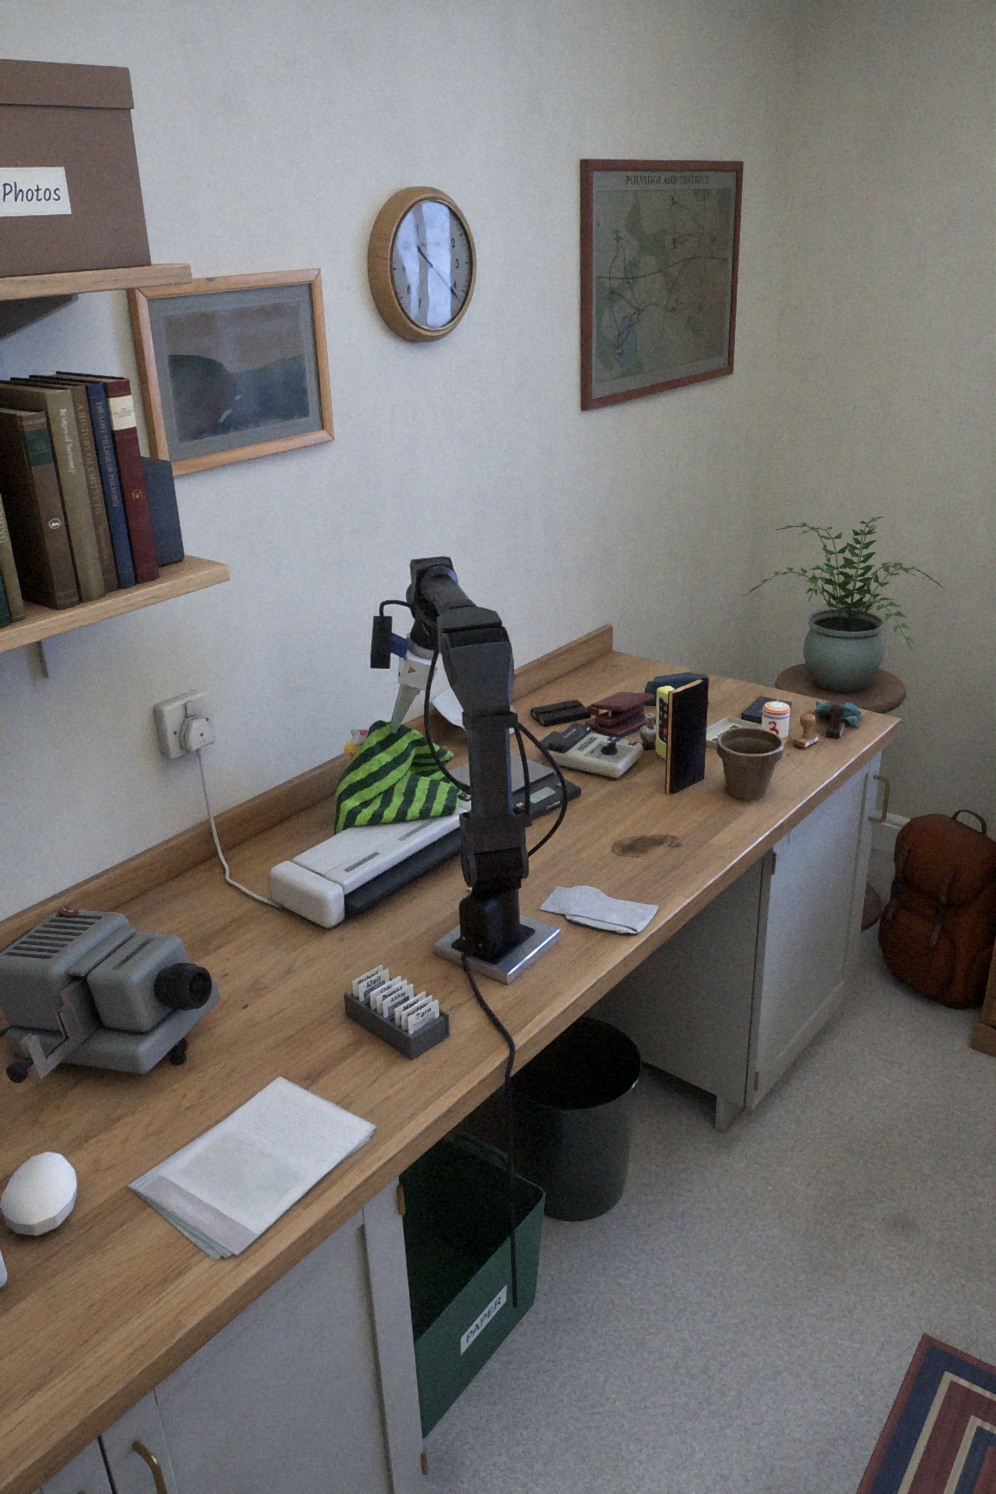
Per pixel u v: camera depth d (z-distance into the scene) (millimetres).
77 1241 1187
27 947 1421
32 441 1266
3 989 1407
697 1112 2392
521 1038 1458
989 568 2864
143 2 1474
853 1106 2392
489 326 2134
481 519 2249
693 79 2447
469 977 1545
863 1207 2151
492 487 2252
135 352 1587
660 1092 2450
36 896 1670
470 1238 2058
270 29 1628
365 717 2125
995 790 3049
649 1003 2338
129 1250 1175
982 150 2560
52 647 1583
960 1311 1942
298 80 1685
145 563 1424
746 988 2164
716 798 2021
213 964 1622
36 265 1214
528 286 2193
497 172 2054
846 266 2833
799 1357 1876
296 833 1956
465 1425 1789
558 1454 1742
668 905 1721
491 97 1998
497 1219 1998
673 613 2923
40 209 1203
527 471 2325
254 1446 1276
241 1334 1213
